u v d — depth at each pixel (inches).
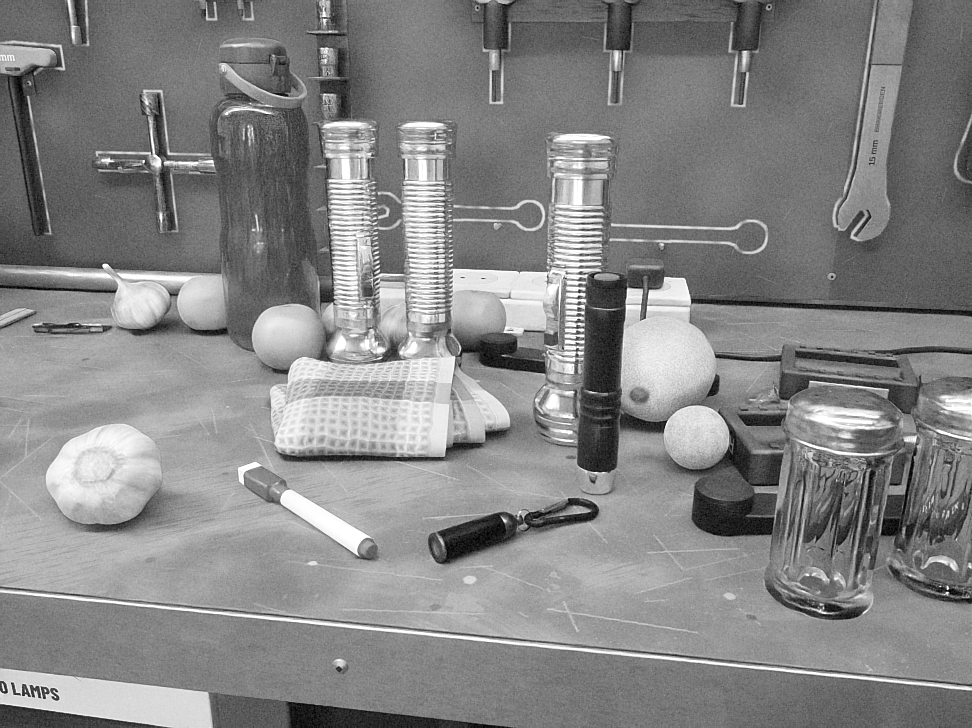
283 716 17.39
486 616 15.35
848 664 14.17
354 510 19.00
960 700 13.70
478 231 36.13
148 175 37.53
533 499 19.53
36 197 38.20
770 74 32.46
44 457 21.46
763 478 20.12
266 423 23.60
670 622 15.22
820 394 14.88
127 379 26.85
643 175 34.37
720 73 32.71
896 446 14.40
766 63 32.36
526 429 23.33
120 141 37.22
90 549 17.39
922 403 15.46
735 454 21.05
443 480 20.41
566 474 20.75
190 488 19.94
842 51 31.84
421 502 19.37
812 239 34.19
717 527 17.98
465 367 28.13
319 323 27.55
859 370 25.64
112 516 17.72
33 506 19.07
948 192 32.87
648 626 15.10
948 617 15.41
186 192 37.52
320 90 35.10
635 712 14.72
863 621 15.28
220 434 22.88
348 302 26.32
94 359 28.66
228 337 31.09
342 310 26.48
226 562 16.97
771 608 15.63
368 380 22.84
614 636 14.83
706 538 17.96
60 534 17.94
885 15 30.85
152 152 36.54
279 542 17.70
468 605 15.66
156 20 35.28
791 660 14.26
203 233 38.03
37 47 36.41
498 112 34.42
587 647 14.55
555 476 20.65
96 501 17.53
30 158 38.11
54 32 36.09
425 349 26.20
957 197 32.88
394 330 28.66
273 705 17.33
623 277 18.54
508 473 20.78
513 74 33.86
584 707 14.85
